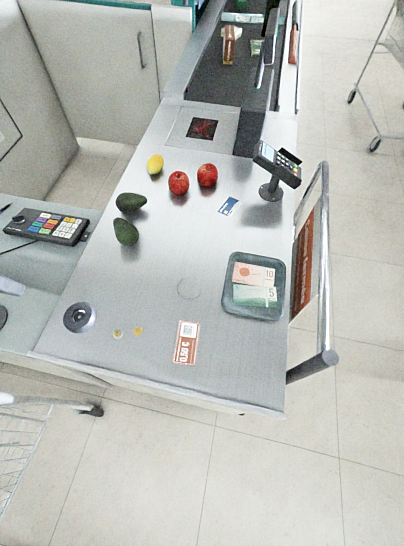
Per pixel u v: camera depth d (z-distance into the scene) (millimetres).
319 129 2560
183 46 1558
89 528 1141
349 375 1446
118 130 2149
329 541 1123
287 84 1314
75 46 1699
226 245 827
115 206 907
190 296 741
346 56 3304
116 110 2005
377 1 4179
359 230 1945
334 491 1202
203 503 1179
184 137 1099
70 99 2011
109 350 667
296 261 967
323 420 1339
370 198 2106
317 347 580
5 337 723
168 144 1075
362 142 2461
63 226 881
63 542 1121
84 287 754
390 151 2396
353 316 1615
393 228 1955
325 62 3232
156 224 868
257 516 1159
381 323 1593
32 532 1137
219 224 869
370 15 3917
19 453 1271
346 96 2854
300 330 1571
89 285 758
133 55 1667
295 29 1548
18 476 835
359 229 1950
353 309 1637
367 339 1544
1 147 1640
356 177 2226
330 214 2021
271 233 851
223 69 1391
